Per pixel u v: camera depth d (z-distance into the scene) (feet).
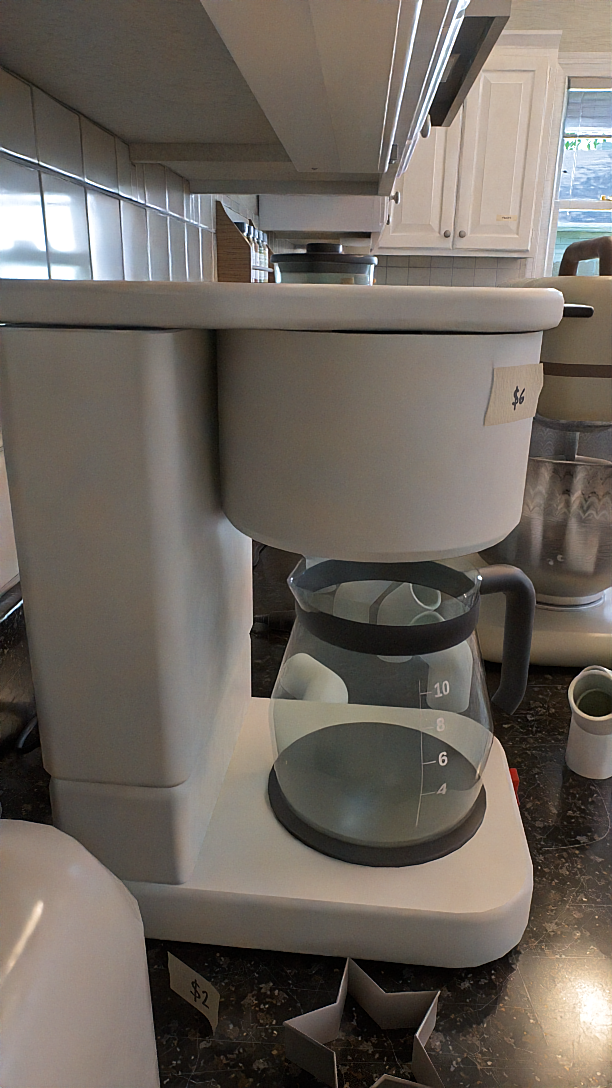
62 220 2.099
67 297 0.902
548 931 1.297
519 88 9.498
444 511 1.022
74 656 1.073
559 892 1.381
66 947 0.545
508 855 1.289
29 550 1.023
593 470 1.989
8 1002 0.494
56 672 1.085
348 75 1.256
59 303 0.905
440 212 10.054
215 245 4.271
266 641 2.328
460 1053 1.087
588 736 1.675
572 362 1.894
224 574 1.328
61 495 0.990
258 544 3.193
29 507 1.001
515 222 10.041
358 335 0.932
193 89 1.914
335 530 1.024
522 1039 1.109
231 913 1.199
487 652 2.167
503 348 0.985
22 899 0.565
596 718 1.570
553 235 11.194
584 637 2.149
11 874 0.587
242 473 1.093
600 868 1.440
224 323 0.900
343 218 5.963
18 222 1.835
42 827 0.663
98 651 1.066
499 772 1.510
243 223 4.398
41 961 0.528
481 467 1.027
